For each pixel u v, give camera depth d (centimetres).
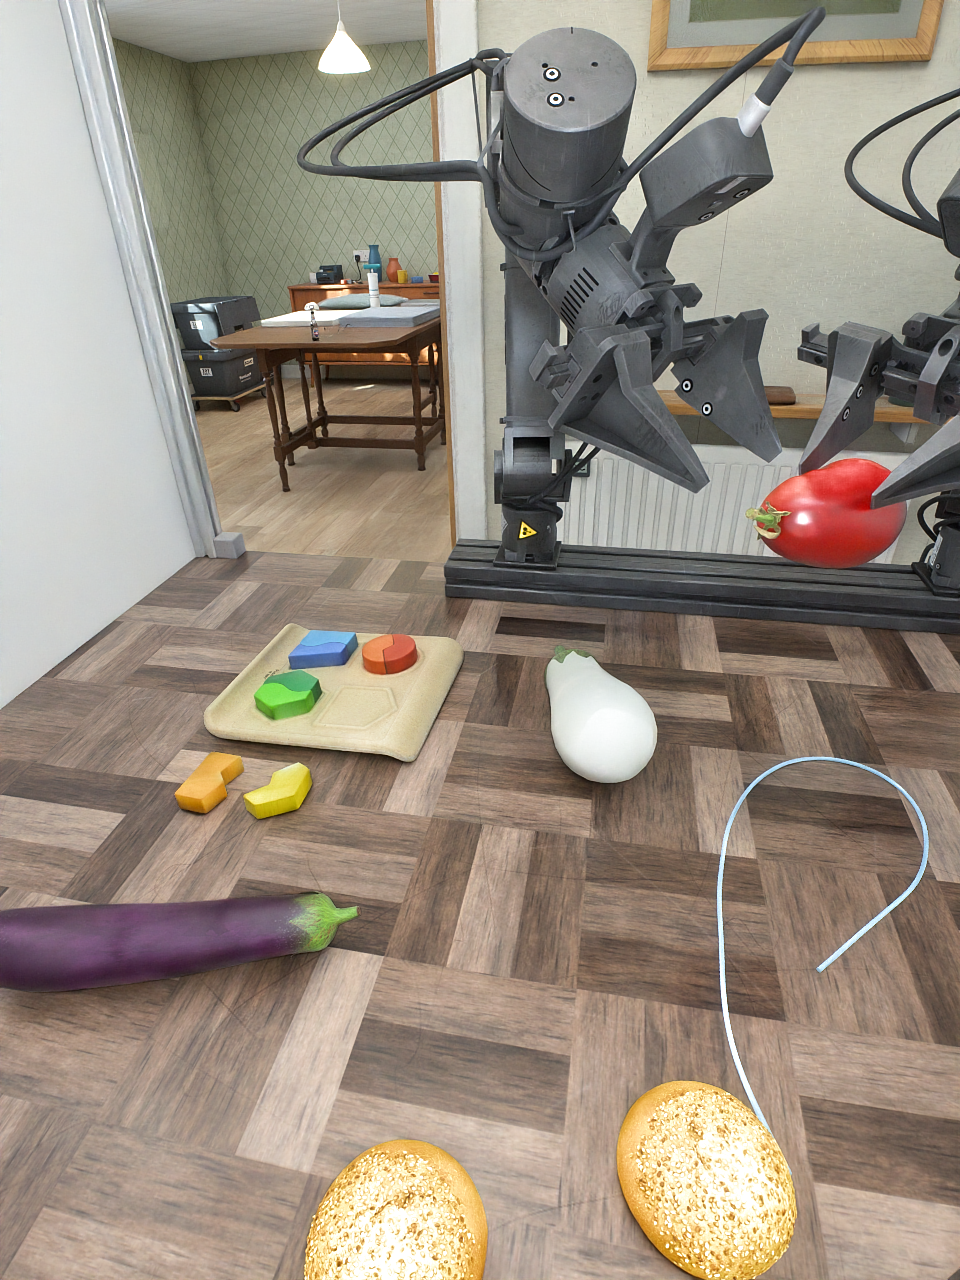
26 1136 31.8
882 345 36.1
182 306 482.5
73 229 64.7
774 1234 26.1
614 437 36.1
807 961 38.8
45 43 59.1
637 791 51.0
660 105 118.5
